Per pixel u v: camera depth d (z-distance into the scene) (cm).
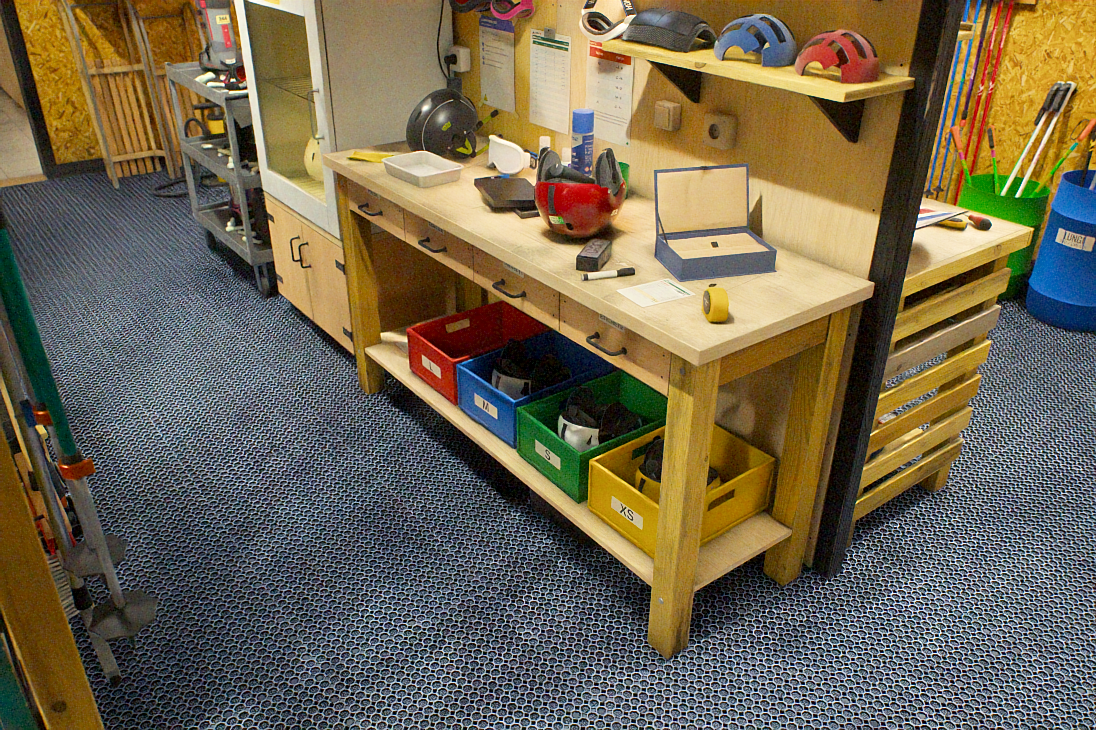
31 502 233.3
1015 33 418.9
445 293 363.3
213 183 560.0
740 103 226.6
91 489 283.9
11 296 106.0
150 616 136.0
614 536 235.2
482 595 243.7
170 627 232.9
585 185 217.1
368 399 334.5
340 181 300.4
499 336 330.3
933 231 245.0
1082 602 243.6
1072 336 386.9
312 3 287.3
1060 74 408.4
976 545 264.2
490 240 229.9
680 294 201.0
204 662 222.7
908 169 194.7
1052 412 331.2
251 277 435.1
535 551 260.6
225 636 230.4
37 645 114.5
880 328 212.4
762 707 211.6
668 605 216.7
